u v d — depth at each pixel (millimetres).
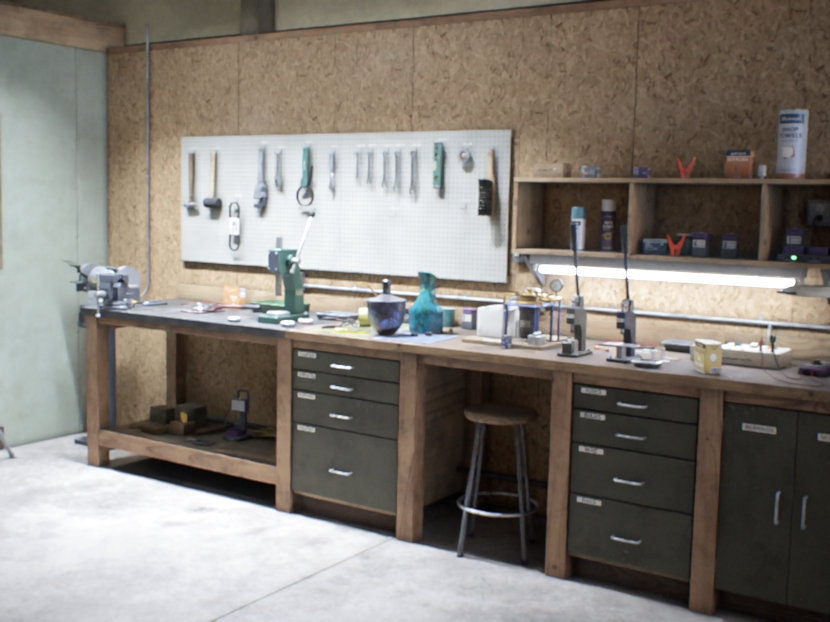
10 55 6006
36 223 6240
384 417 4663
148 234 6468
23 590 3969
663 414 3932
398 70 5360
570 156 4860
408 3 5477
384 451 4677
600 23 4731
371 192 5476
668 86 4576
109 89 6590
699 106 4506
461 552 4451
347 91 5551
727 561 3837
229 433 5585
